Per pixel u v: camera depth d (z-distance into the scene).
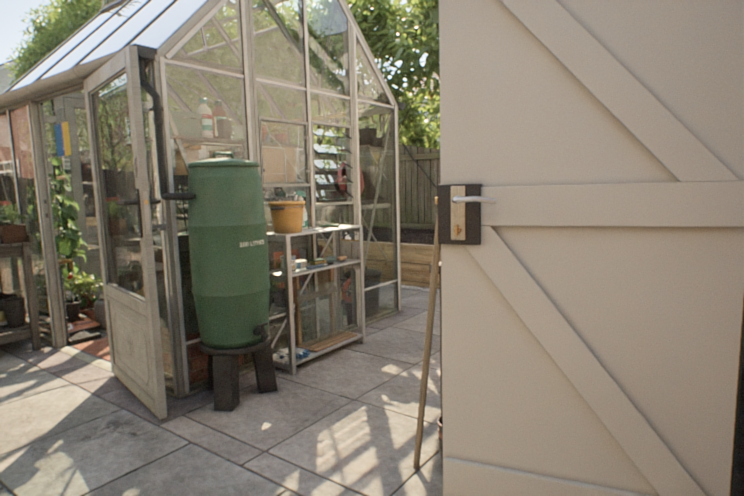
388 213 6.483
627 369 1.331
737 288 1.211
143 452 2.101
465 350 1.499
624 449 1.339
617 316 1.324
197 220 2.392
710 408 1.267
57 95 3.171
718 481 1.281
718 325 1.237
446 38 1.403
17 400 2.681
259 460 2.015
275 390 2.704
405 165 6.241
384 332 3.743
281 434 2.227
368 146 3.954
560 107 1.312
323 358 3.208
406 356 3.202
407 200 6.284
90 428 2.329
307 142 3.291
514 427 1.470
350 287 4.207
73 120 4.498
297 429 2.270
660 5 1.199
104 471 1.964
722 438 1.265
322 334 3.736
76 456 2.082
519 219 1.367
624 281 1.306
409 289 5.262
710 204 1.191
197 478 1.901
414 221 6.257
